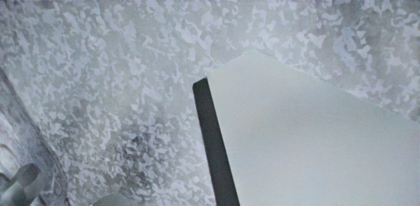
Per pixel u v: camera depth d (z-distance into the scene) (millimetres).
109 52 155
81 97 167
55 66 164
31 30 160
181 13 140
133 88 158
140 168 174
